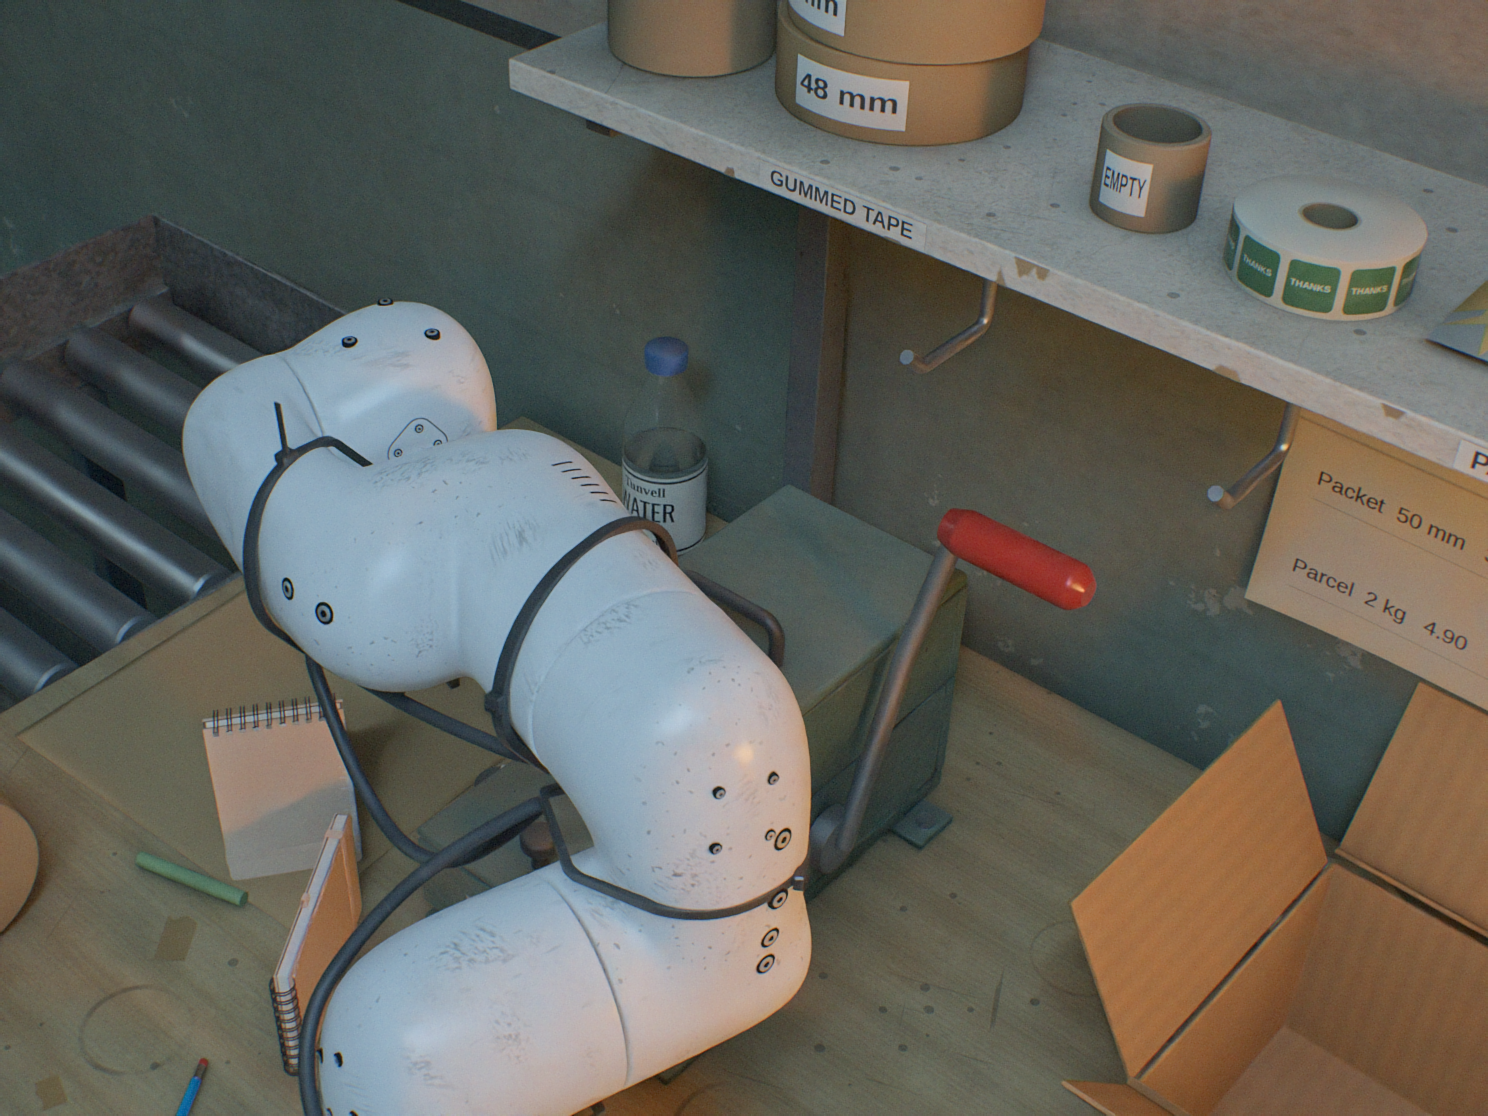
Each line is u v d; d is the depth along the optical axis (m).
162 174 2.041
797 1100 1.165
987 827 1.358
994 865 1.328
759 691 0.596
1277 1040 1.204
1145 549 1.380
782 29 1.060
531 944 0.614
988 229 0.967
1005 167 1.026
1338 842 1.353
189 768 1.383
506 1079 0.600
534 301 1.717
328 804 1.276
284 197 1.906
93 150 2.116
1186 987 1.030
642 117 1.075
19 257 2.355
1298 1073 1.183
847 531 1.299
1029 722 1.448
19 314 1.855
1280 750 1.096
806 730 1.172
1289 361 0.871
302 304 1.824
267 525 0.672
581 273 1.657
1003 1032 1.211
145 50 1.954
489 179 1.681
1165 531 1.360
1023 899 1.303
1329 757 1.353
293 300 1.831
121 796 1.358
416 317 0.749
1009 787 1.391
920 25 0.999
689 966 0.623
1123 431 1.345
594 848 0.639
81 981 1.222
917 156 1.033
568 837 1.165
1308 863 1.112
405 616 0.649
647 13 1.092
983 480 1.455
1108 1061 1.194
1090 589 1.104
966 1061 1.192
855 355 1.485
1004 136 1.058
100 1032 1.190
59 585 1.588
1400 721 1.104
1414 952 1.112
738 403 1.599
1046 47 1.164
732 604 1.181
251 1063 1.175
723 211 1.508
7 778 1.369
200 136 1.958
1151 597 1.397
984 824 1.360
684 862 0.597
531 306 1.723
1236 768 1.066
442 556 0.652
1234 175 1.028
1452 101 1.077
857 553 1.279
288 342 1.871
